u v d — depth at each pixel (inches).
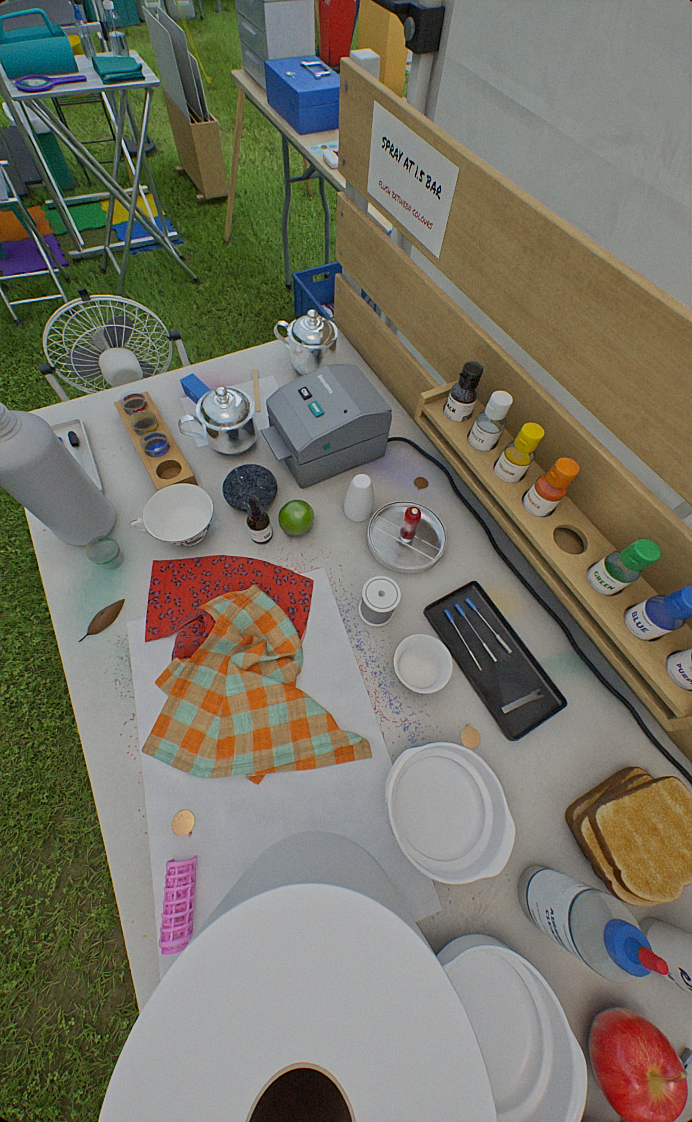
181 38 81.01
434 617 23.47
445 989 9.08
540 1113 14.41
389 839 18.62
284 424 24.75
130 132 113.84
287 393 25.21
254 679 20.49
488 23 23.38
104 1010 37.27
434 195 20.33
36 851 41.96
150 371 40.44
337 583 24.21
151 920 17.04
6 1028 36.30
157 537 22.49
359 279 28.99
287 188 72.13
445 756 19.46
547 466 20.92
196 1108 8.17
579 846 18.83
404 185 21.80
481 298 20.29
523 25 21.93
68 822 42.66
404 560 24.92
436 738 20.66
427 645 20.99
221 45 145.44
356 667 22.03
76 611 22.66
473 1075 8.56
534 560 20.00
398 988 9.05
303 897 9.63
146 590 23.42
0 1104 34.21
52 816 43.28
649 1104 13.77
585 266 15.52
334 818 18.88
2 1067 35.38
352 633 22.89
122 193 76.69
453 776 19.68
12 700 48.09
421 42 25.59
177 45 84.29
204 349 76.84
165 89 94.06
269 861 13.60
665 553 17.28
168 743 19.88
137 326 78.37
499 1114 14.59
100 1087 35.21
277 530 25.62
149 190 101.67
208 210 98.51
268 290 85.45
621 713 21.67
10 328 75.83
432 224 21.15
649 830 17.33
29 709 47.73
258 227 95.41
